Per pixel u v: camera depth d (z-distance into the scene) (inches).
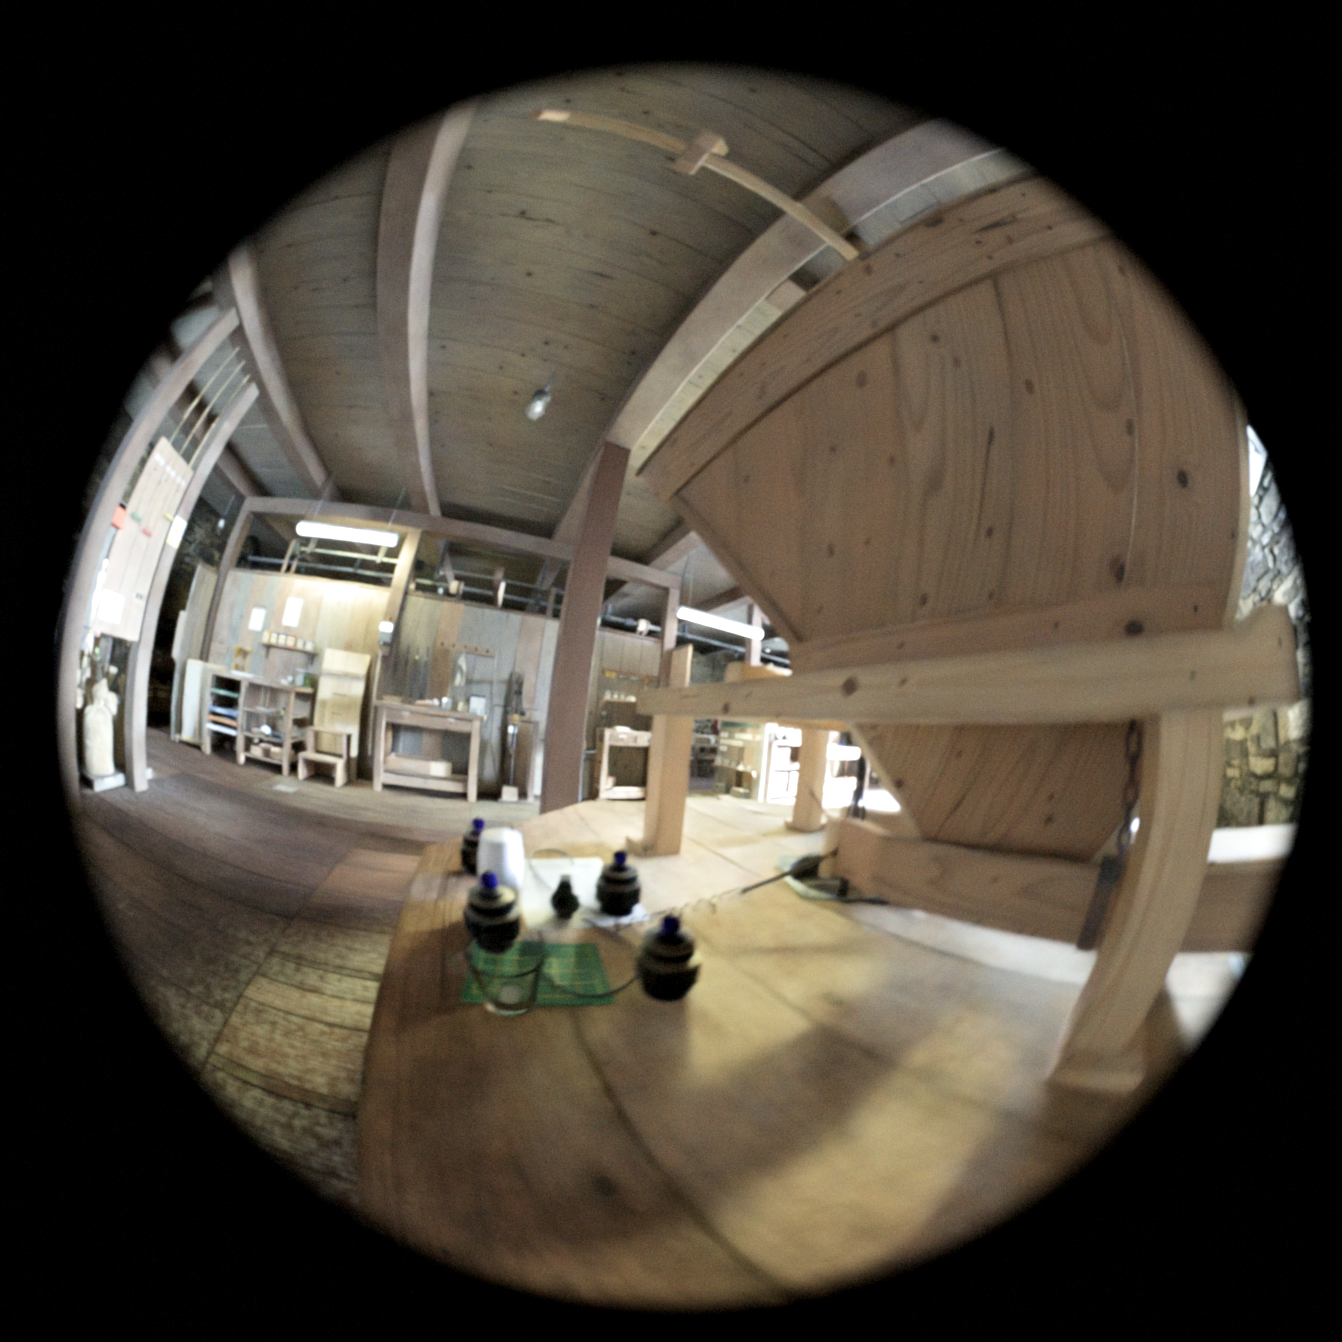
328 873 38.65
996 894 13.13
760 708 23.41
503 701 137.32
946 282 5.48
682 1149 4.25
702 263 35.79
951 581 13.82
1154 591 4.74
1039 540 9.32
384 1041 5.19
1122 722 7.55
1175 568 3.70
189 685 43.77
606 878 20.64
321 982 16.53
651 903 22.92
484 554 181.27
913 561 15.15
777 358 14.88
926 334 8.36
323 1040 9.45
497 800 124.35
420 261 19.84
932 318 7.54
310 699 90.12
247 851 27.80
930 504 13.11
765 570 23.85
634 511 139.08
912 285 6.78
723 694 27.24
